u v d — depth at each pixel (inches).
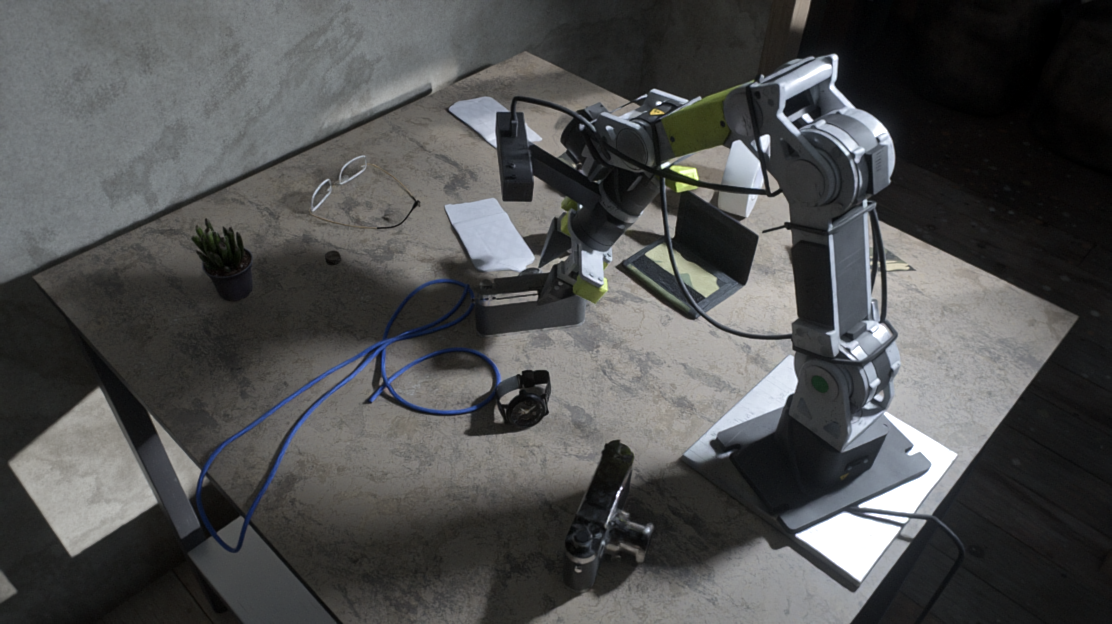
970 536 70.77
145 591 65.83
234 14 47.61
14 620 58.31
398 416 36.41
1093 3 103.73
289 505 33.11
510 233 45.26
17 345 48.30
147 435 50.45
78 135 44.80
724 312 41.48
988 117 119.65
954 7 112.35
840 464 32.35
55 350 50.18
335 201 47.38
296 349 39.14
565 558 29.74
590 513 30.05
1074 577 68.22
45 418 52.02
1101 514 72.56
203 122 49.59
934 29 115.91
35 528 55.66
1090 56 103.37
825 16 116.90
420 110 54.56
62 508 56.42
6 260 45.41
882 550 31.73
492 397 37.08
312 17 51.25
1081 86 104.81
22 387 49.86
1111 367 85.07
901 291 42.84
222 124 50.54
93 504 58.14
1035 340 40.49
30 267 46.55
